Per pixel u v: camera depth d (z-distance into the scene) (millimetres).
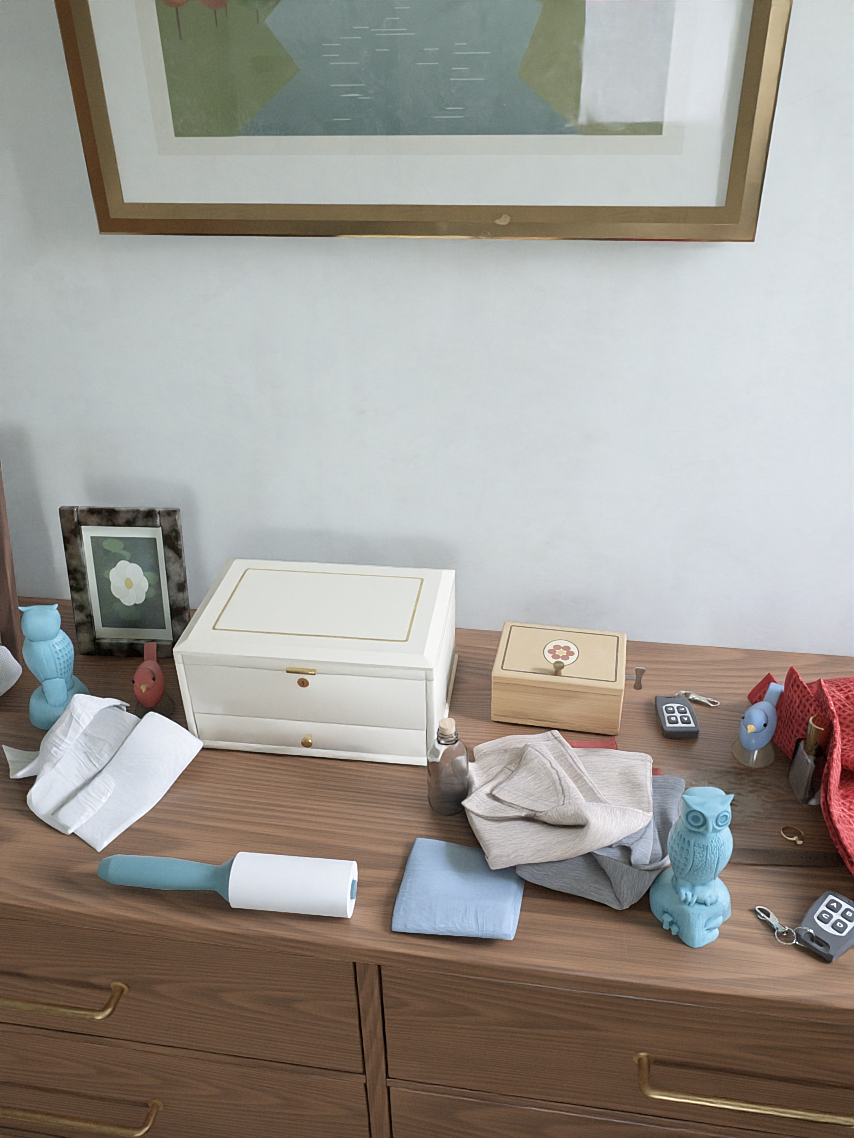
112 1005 858
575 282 924
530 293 937
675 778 914
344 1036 864
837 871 826
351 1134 953
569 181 859
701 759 950
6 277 1015
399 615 949
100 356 1047
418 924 774
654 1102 842
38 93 911
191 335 1017
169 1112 988
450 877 818
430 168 872
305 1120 953
